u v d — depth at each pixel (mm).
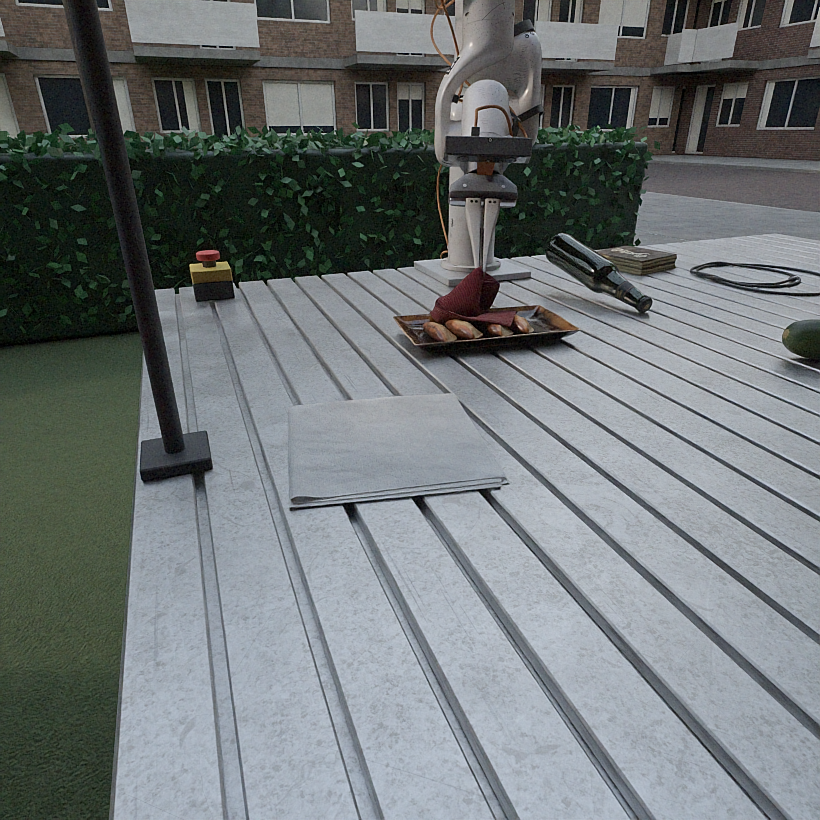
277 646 355
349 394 690
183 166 3262
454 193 903
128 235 459
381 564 430
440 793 276
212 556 448
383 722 309
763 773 284
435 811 269
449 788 278
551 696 336
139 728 308
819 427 604
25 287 3195
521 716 312
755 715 312
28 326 3287
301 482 502
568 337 866
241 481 520
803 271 1225
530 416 642
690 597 389
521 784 280
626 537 446
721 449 565
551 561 425
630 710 315
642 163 4364
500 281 1182
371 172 3655
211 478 525
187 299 1075
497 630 365
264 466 566
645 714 312
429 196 3854
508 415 635
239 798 287
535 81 1070
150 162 3197
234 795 288
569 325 857
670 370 748
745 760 290
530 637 359
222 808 271
